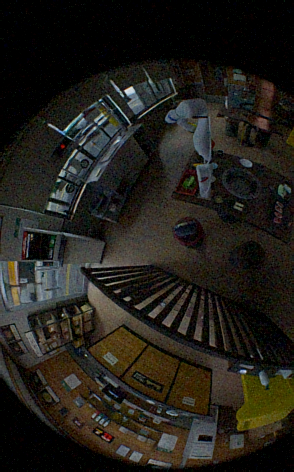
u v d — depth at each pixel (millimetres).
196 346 409
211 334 1518
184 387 1017
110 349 1282
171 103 1077
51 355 1154
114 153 1048
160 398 762
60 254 1212
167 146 1684
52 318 1249
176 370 1333
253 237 1334
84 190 1321
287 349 411
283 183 587
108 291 553
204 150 380
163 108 1138
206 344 426
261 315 1136
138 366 1202
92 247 1811
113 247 2036
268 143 972
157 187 1750
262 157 1116
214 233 1502
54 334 1197
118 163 1229
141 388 846
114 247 2027
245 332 621
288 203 598
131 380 919
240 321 796
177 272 1668
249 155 1203
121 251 1972
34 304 986
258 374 482
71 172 885
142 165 1670
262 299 1293
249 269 987
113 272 840
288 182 551
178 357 1650
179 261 1656
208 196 820
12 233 425
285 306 1149
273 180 624
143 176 1842
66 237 1139
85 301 2306
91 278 590
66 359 1453
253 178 697
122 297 585
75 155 752
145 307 578
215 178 785
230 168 753
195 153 842
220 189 800
